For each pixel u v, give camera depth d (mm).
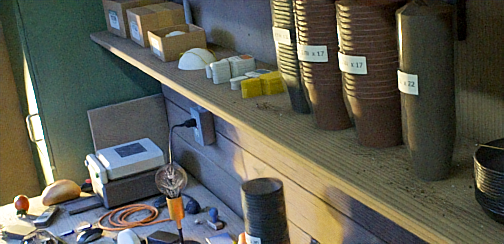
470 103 1246
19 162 3559
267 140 1409
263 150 2111
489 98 1199
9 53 3322
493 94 1188
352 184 1140
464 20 1202
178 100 2783
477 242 921
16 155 3544
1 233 2509
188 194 2683
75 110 2869
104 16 2831
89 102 2886
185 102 2706
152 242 2320
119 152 2695
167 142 3011
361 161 1225
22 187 3594
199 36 2156
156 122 2968
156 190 2683
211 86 1813
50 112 2828
